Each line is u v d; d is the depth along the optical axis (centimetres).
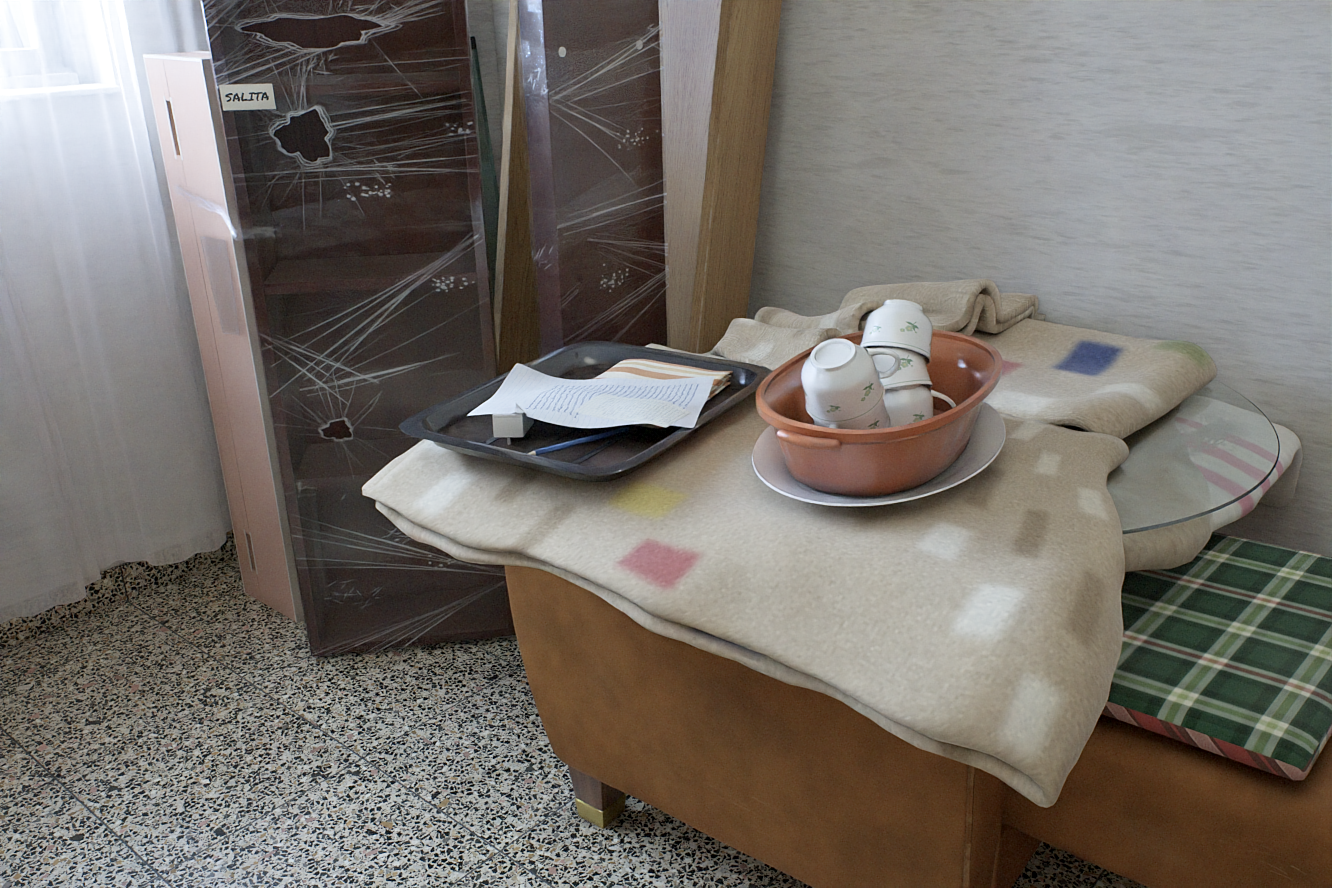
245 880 162.6
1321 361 167.9
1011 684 100.4
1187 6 165.7
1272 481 155.0
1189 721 119.3
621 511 127.9
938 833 126.0
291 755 188.0
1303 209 163.6
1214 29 164.3
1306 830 112.9
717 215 199.2
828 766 131.7
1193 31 166.1
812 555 115.7
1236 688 122.8
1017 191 189.9
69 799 179.8
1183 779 119.3
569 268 188.4
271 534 222.0
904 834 129.0
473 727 193.5
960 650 103.5
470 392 152.1
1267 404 174.4
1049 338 172.2
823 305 222.1
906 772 125.3
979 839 125.5
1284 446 161.6
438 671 209.2
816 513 122.9
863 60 201.2
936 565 112.1
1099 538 116.5
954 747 100.5
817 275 220.9
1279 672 125.0
